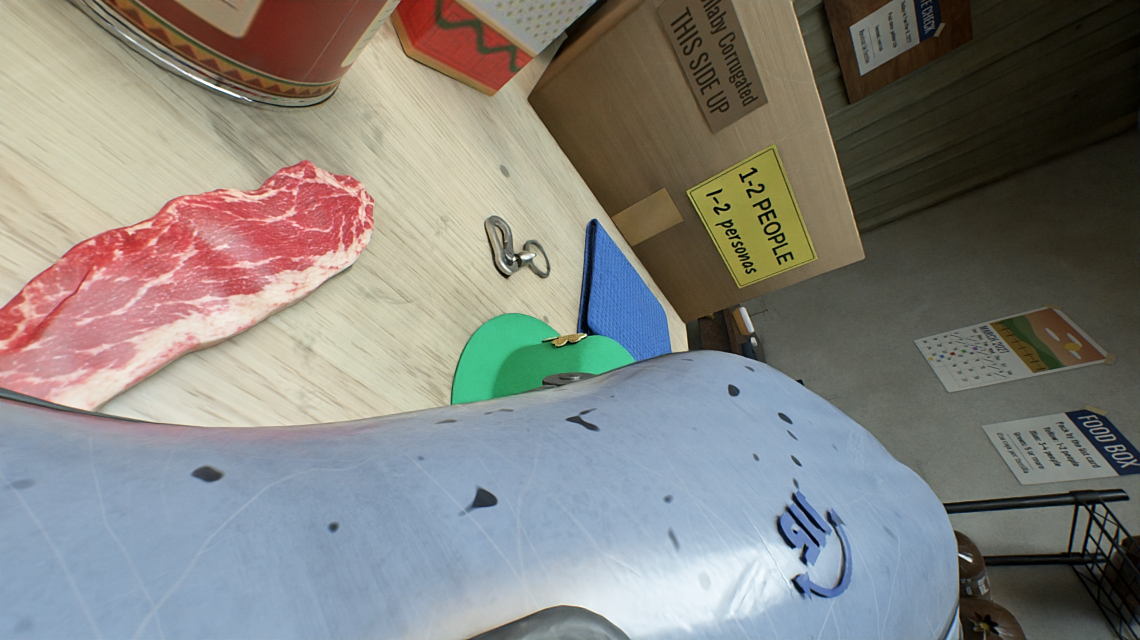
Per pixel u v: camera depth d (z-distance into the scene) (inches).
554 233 13.00
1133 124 66.35
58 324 3.45
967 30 61.39
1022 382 54.82
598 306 12.56
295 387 5.18
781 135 14.65
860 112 72.70
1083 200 64.64
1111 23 59.22
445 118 10.24
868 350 70.62
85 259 3.74
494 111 12.63
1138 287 53.60
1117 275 55.81
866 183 80.70
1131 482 43.58
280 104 6.30
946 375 60.79
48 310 3.45
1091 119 67.59
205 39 5.03
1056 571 42.90
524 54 11.45
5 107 3.93
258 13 4.90
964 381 58.90
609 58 13.76
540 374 7.52
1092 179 65.81
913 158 75.54
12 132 3.91
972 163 75.41
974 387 57.69
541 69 17.90
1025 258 64.50
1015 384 55.15
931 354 63.91
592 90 14.55
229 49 5.20
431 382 6.95
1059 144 70.77
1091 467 45.98
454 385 7.25
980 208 74.65
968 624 35.42
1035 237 65.57
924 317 68.35
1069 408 50.33
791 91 13.63
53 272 3.52
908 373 64.33
